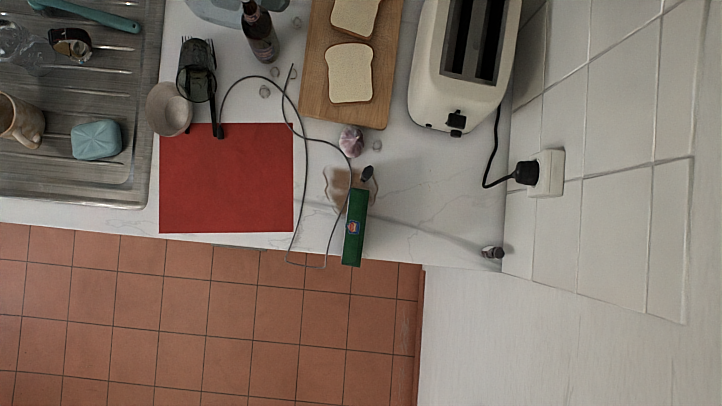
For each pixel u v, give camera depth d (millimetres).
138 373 1861
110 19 964
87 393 1858
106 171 976
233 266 1874
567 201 705
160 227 969
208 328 1866
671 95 491
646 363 507
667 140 492
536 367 781
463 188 972
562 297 709
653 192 508
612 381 566
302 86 958
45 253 1875
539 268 786
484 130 976
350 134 934
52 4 946
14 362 1862
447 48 787
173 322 1867
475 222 970
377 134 975
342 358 1863
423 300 1789
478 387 1074
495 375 970
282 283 1872
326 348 1864
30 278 1872
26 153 977
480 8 789
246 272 1873
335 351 1864
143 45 980
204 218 969
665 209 488
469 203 971
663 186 493
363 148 955
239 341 1865
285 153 974
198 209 970
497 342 973
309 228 969
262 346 1864
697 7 471
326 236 969
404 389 1860
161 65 979
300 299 1870
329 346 1865
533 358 795
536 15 876
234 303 1869
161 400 1858
